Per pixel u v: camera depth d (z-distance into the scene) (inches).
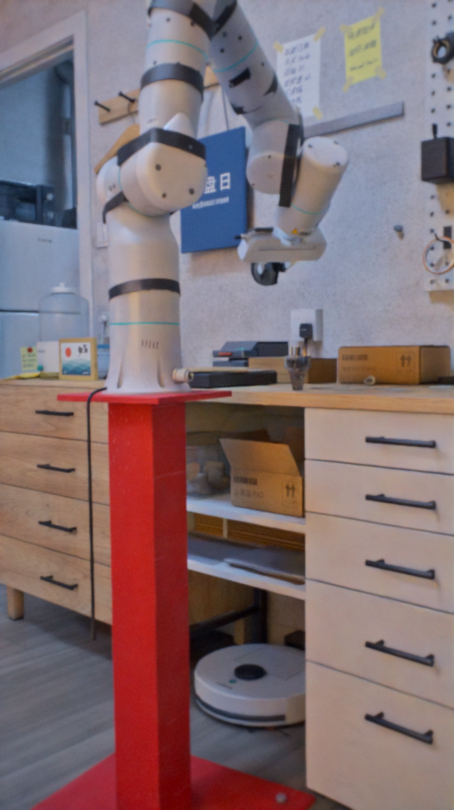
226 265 90.93
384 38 74.67
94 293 108.84
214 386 64.21
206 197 89.41
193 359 95.76
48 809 57.18
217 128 90.60
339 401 53.72
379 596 53.11
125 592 53.27
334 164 58.50
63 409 86.53
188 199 48.92
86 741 68.14
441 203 70.72
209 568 65.41
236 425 83.97
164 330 51.35
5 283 138.78
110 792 59.31
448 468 48.77
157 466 51.68
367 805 54.68
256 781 60.61
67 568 87.89
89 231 108.01
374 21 75.28
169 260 51.39
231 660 77.71
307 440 56.42
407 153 73.71
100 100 105.32
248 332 89.17
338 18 78.15
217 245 88.65
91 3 105.40
